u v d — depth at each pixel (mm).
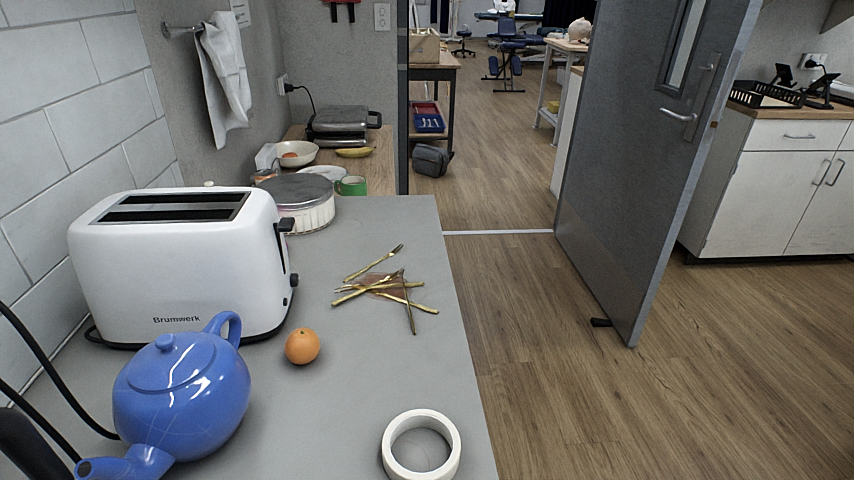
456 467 485
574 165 2406
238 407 483
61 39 655
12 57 567
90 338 622
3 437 322
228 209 611
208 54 1043
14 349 560
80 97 694
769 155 2097
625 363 1837
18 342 567
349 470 489
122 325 603
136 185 846
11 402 547
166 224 567
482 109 5396
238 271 585
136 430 431
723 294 2265
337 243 905
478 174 3587
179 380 441
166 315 601
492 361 1830
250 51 1580
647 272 1743
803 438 1545
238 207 614
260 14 1716
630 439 1529
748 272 2446
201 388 449
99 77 742
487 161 3849
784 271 2463
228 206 616
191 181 1083
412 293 767
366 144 1860
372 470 490
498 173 3616
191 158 1086
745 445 1517
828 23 2192
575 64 8576
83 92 704
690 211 2441
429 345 659
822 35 2248
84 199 698
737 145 2098
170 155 982
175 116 1008
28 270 586
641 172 1768
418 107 4521
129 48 830
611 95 1990
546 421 1585
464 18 11176
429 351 649
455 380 603
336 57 2109
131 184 829
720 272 2439
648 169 1720
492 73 6352
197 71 1131
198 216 612
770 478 1415
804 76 2354
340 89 2187
